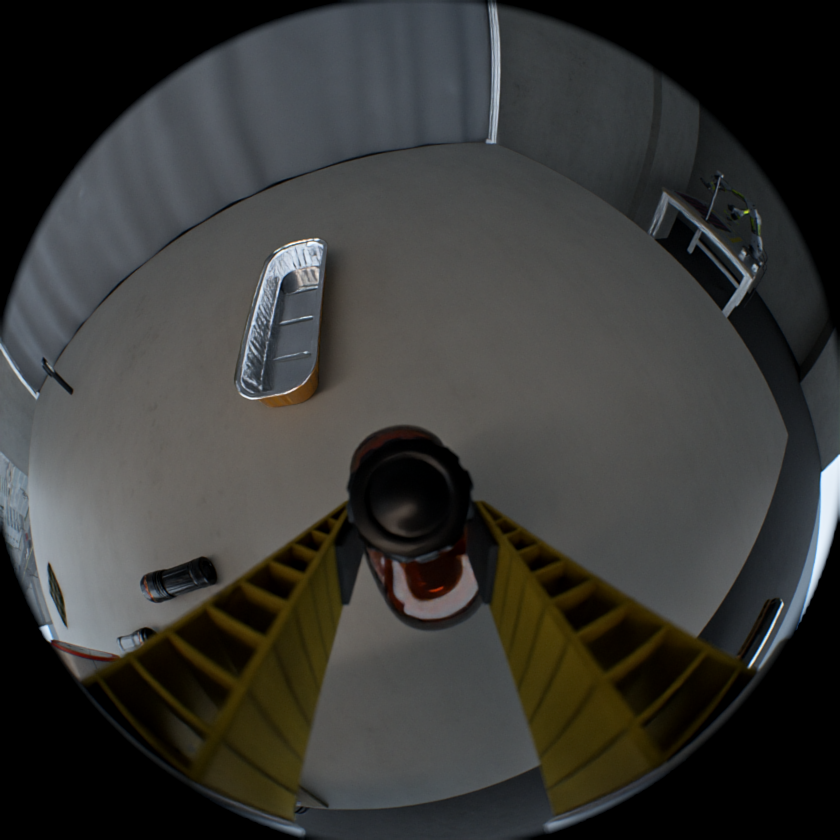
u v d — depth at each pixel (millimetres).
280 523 280
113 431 328
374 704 205
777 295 1456
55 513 257
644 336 365
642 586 237
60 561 215
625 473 288
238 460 307
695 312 396
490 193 527
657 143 841
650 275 428
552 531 270
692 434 301
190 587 226
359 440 313
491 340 359
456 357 350
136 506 282
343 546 71
